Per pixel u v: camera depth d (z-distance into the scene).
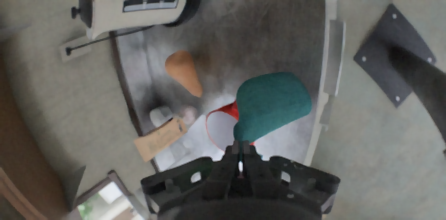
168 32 0.416
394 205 0.779
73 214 0.286
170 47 0.436
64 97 0.362
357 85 0.804
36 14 0.212
